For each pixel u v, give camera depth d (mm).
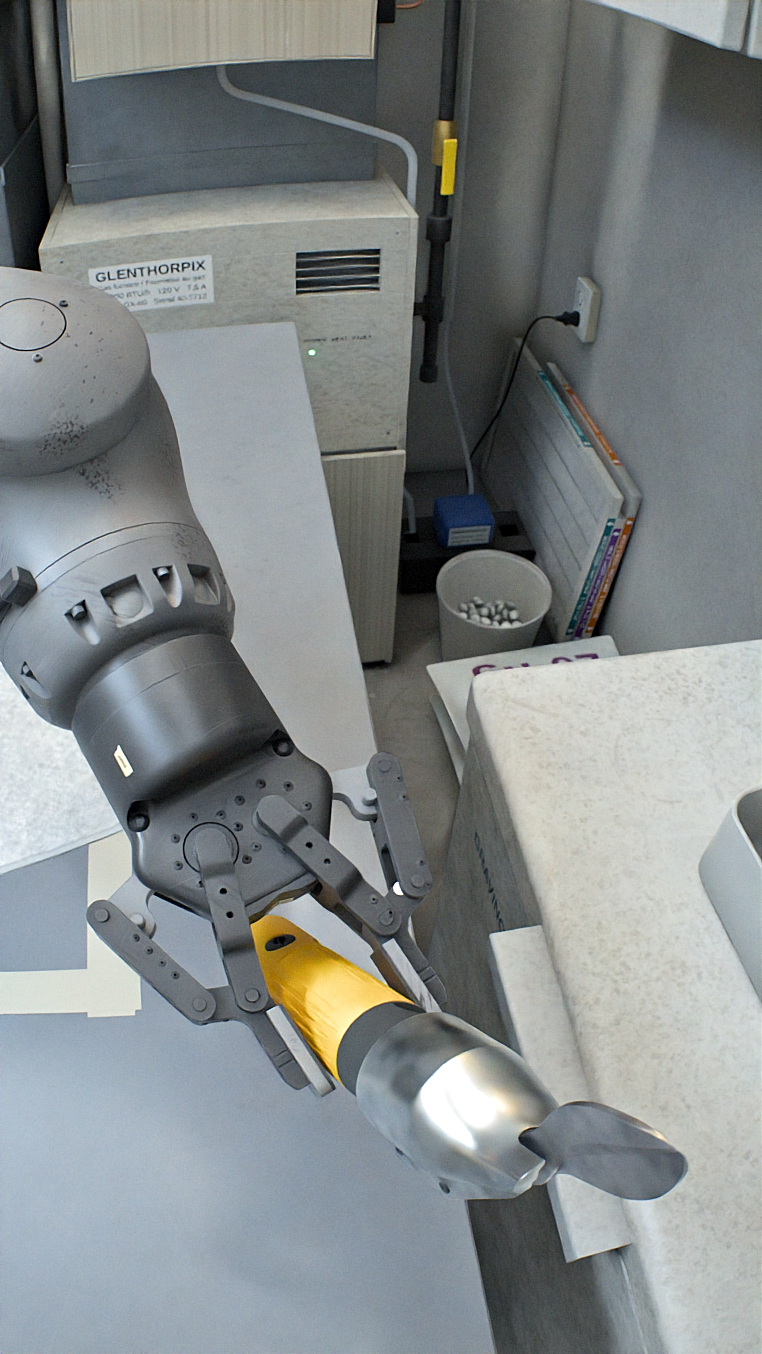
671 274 1360
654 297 1436
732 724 669
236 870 338
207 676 345
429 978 335
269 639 711
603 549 1701
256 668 690
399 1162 450
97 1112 461
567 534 1830
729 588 1355
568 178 1675
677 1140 458
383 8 1007
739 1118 464
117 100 1117
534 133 1675
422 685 1825
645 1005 518
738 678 701
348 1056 296
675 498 1494
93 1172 436
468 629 1715
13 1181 426
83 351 336
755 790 537
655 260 1403
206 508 819
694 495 1426
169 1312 383
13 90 1059
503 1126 239
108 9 868
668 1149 173
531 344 2071
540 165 1734
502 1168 226
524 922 632
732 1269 400
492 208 1800
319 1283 401
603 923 557
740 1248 408
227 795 350
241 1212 427
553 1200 466
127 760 333
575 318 1697
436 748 1721
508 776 638
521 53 1532
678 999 520
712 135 1130
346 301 1262
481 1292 398
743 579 1310
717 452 1330
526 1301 696
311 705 668
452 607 1879
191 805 346
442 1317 388
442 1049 266
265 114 1181
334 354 1325
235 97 1151
